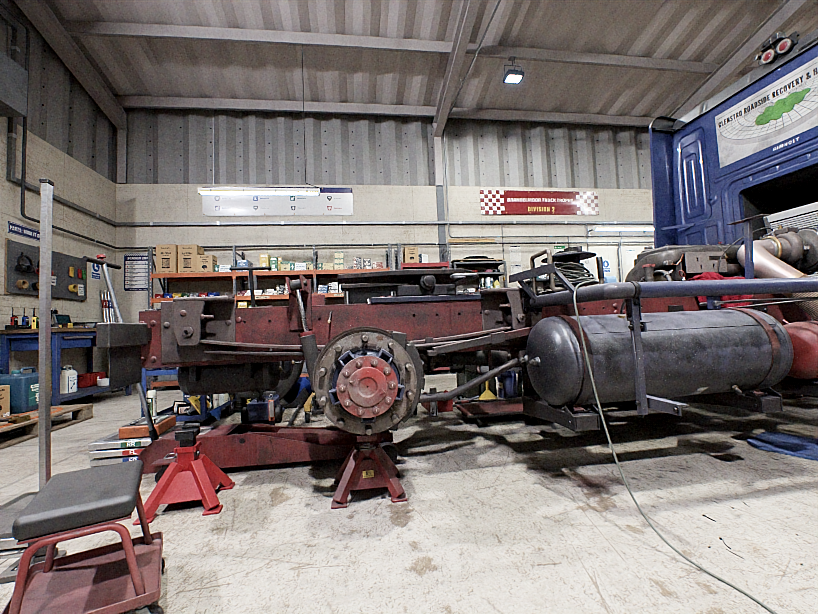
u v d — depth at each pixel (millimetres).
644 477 1815
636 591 1058
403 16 5002
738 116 3235
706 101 3544
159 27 4812
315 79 5859
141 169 6014
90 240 5146
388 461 1922
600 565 1181
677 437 2382
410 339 1945
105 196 5606
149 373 2850
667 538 1305
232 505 1710
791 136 2841
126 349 1580
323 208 6296
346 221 6294
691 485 1702
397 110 6399
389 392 1333
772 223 3191
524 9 5057
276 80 5788
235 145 6273
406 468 2079
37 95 4425
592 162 7117
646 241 7039
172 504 1739
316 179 6377
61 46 4558
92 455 2257
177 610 1059
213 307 1806
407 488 1821
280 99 6133
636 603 1013
